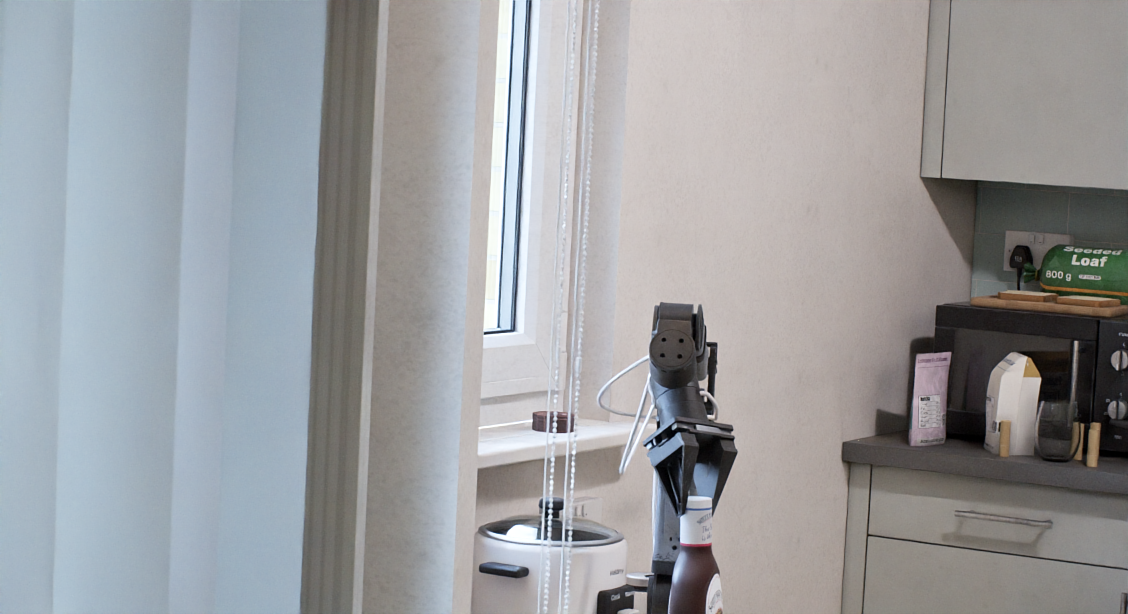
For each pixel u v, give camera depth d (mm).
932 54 5491
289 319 1711
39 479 1317
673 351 3468
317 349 1732
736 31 4773
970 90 5449
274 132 1703
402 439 2769
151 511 1482
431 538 2770
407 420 2767
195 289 1548
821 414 5207
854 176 5247
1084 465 5109
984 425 5373
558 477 4369
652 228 4569
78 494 1394
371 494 2780
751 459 4964
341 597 1828
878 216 5360
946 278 5685
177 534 1557
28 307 1307
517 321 4408
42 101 1300
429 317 2755
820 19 5061
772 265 4971
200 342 1551
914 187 5501
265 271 1710
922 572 5265
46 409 1316
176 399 1550
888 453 5249
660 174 4578
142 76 1458
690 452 3461
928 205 5571
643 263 4552
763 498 5020
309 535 1741
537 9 4364
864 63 5245
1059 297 5362
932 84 5494
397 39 2743
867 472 5318
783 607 5135
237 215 1711
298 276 1708
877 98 5310
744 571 4978
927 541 5257
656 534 3809
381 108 2687
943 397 5325
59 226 1310
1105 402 5239
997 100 5420
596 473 4475
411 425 2766
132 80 1384
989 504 5186
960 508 5218
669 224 4619
